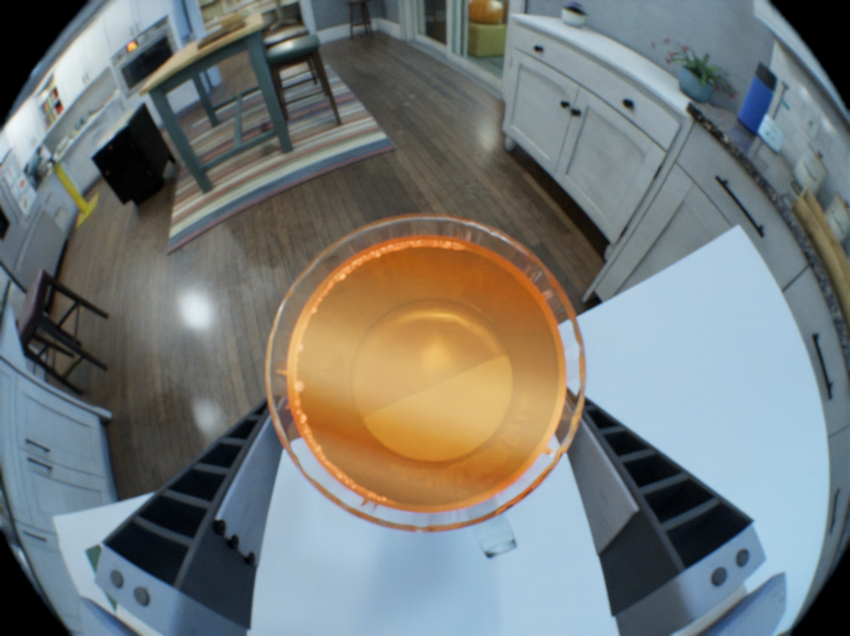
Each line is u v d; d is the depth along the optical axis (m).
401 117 1.802
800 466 0.186
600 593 0.185
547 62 0.951
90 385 1.112
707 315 0.287
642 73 0.663
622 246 0.906
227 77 2.687
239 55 3.213
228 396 1.111
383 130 1.732
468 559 0.210
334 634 0.178
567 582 0.194
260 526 0.065
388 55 2.377
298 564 0.206
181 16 1.319
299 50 1.224
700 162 0.496
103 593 0.130
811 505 0.143
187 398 1.105
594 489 0.068
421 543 0.216
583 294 1.254
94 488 0.700
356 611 0.190
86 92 1.155
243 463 0.065
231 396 1.112
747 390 0.247
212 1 2.820
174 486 0.053
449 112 1.818
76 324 0.965
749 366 0.258
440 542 0.217
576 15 0.802
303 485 0.235
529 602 0.190
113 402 1.081
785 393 0.237
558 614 0.181
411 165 1.583
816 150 0.243
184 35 1.551
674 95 0.612
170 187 1.712
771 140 0.280
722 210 0.498
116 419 1.046
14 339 0.398
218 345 1.199
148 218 1.597
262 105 2.064
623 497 0.055
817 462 0.174
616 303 0.295
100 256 1.516
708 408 0.245
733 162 0.403
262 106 2.054
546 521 0.219
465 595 0.196
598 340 0.280
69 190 1.457
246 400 1.106
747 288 0.303
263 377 1.143
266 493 0.072
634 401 0.255
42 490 0.335
